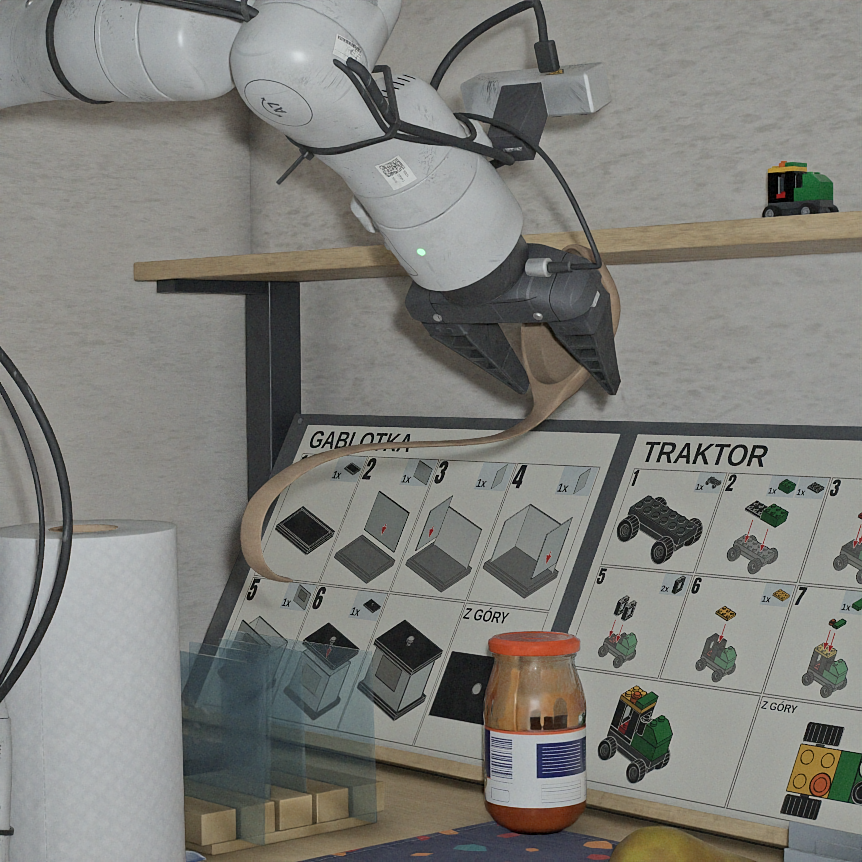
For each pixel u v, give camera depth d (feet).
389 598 6.115
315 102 3.483
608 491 5.692
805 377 5.522
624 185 5.985
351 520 6.407
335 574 6.340
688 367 5.825
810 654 4.963
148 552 4.498
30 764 4.473
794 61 5.518
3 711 4.150
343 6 3.488
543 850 4.813
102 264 6.919
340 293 6.956
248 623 6.527
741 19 5.647
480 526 5.985
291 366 6.909
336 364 6.982
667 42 5.847
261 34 3.455
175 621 4.602
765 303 5.615
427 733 5.743
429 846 4.862
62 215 6.814
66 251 6.827
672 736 5.139
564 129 6.157
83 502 6.889
